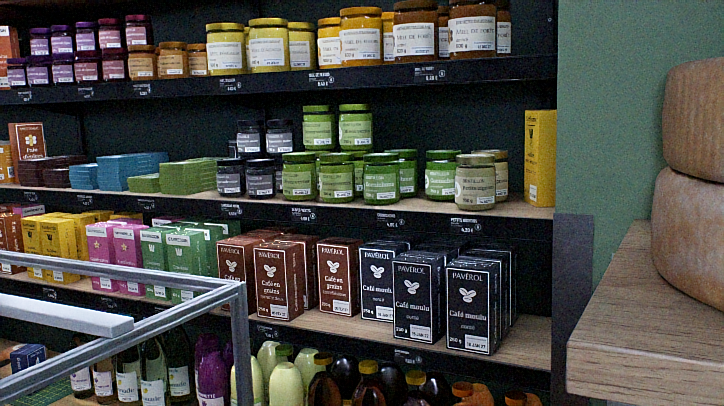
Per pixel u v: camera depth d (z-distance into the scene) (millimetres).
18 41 1717
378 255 1277
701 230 365
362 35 1140
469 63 1022
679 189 391
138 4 1722
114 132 1852
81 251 1716
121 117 1827
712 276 358
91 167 1566
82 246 1711
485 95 1300
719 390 298
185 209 1382
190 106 1693
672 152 408
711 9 584
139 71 1415
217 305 909
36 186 1678
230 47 1293
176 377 1719
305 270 1374
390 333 1236
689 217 376
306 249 1366
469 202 1082
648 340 326
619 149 642
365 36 1141
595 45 637
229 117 1634
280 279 1312
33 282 1702
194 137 1704
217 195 1399
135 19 1508
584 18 637
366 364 1346
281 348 1451
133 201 1458
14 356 1824
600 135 649
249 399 994
